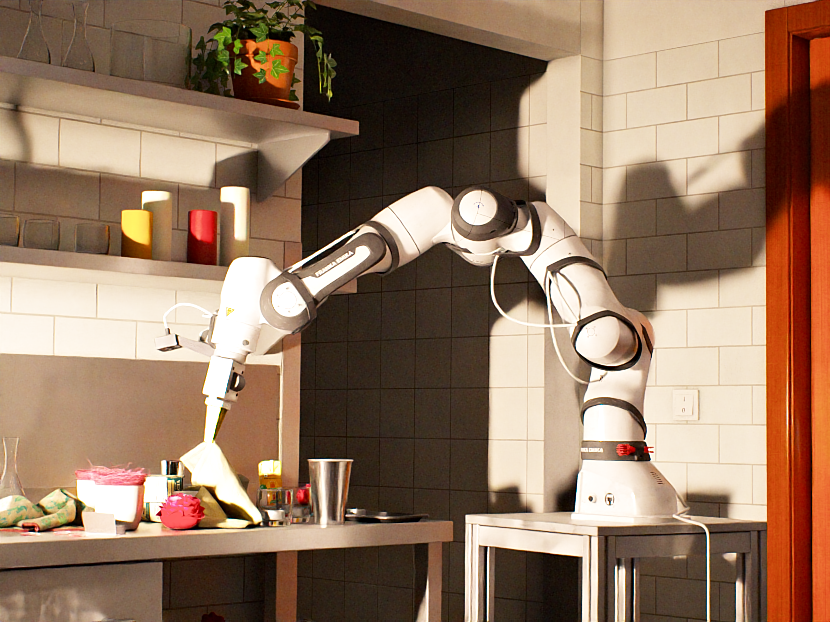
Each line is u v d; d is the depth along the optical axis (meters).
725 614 4.283
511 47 4.515
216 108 3.350
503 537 3.038
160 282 3.387
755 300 4.274
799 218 4.230
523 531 2.988
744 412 4.278
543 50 4.547
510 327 4.851
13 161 3.316
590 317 2.990
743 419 4.279
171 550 2.869
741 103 4.338
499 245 3.166
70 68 3.109
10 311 3.298
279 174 3.705
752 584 2.994
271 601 3.678
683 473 4.399
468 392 4.952
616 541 2.836
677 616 4.386
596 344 2.987
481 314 4.933
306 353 5.464
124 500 2.938
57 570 2.725
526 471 4.777
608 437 3.038
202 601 3.602
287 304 3.053
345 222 5.369
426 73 5.151
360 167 5.334
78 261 3.104
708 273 4.380
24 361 3.309
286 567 3.692
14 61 3.025
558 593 4.539
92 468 3.411
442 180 5.077
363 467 5.246
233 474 3.131
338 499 3.184
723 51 4.387
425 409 5.072
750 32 4.331
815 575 4.169
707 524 2.945
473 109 5.003
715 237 4.371
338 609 5.289
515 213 3.121
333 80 5.448
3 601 2.652
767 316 4.228
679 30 4.490
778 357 4.199
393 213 3.167
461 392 4.972
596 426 3.051
